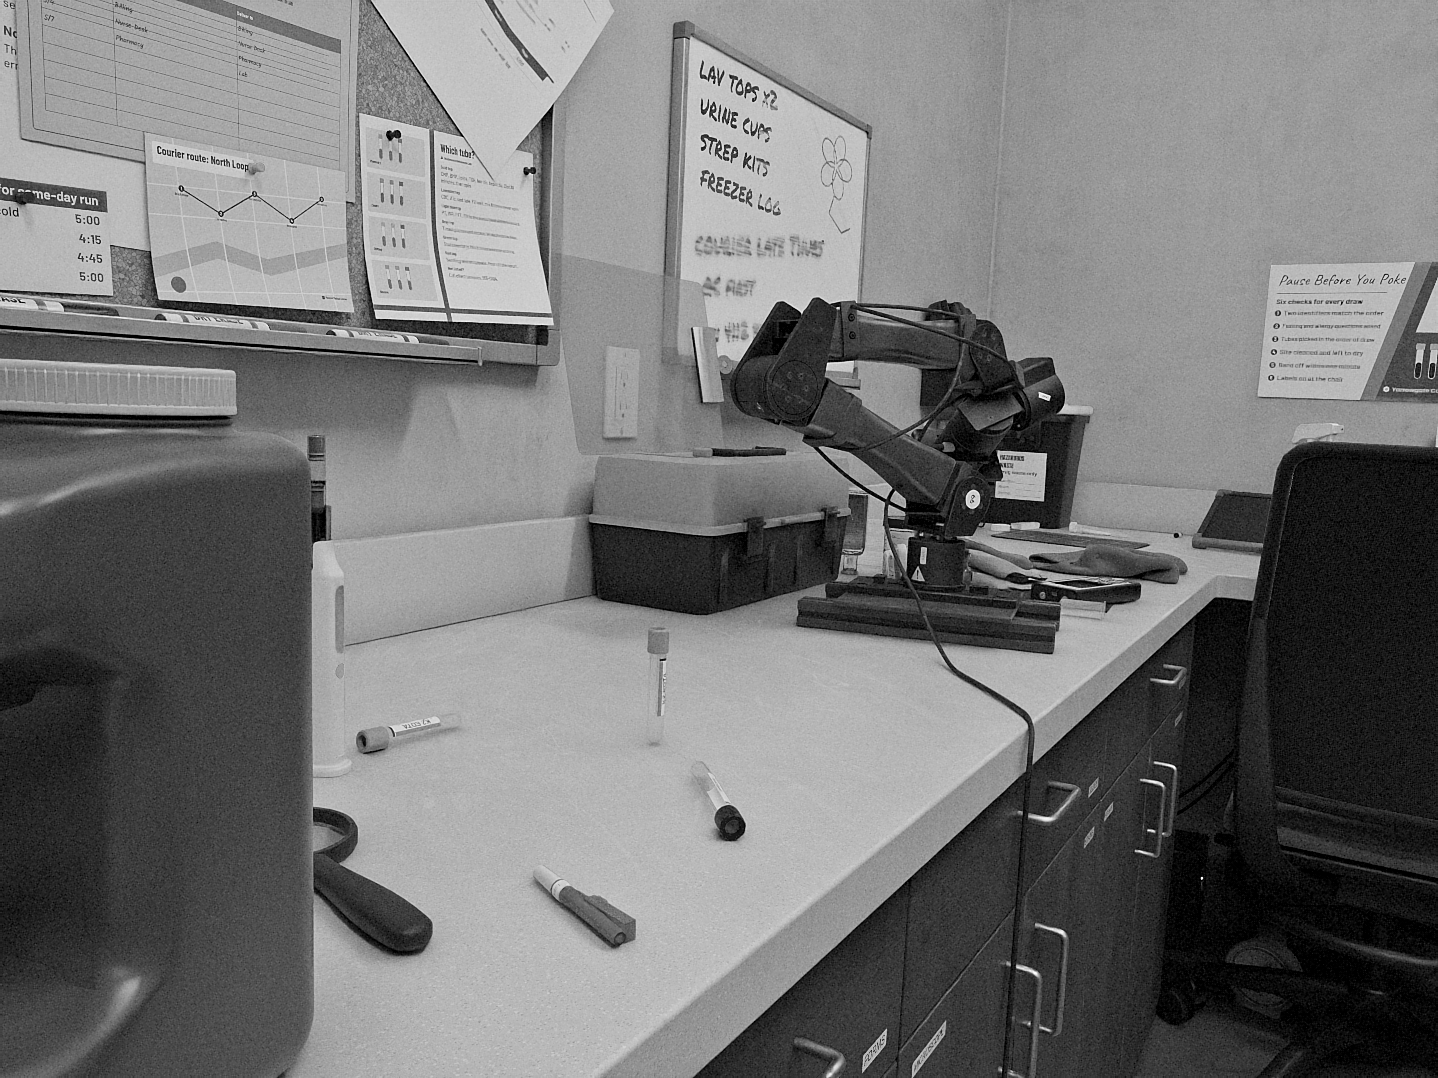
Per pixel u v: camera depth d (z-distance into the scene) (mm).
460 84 1123
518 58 1186
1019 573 1531
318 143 986
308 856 396
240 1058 366
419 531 1152
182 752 331
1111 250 2485
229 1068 361
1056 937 1173
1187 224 2400
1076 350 2541
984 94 2472
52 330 752
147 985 326
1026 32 2542
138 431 336
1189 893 2329
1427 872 1635
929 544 1243
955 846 841
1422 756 1593
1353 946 1671
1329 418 2292
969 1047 929
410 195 1084
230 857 355
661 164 1457
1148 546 2186
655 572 1310
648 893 565
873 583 1287
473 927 521
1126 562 1717
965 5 2322
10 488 278
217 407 359
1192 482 2436
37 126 786
